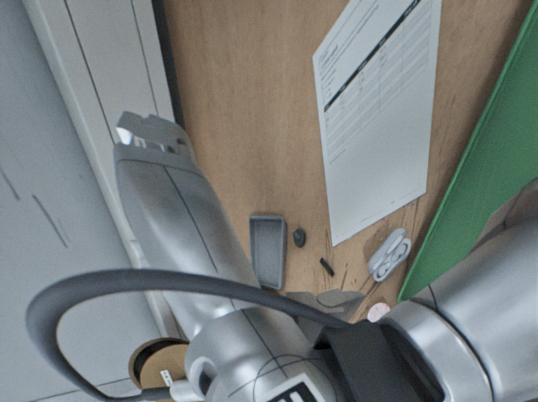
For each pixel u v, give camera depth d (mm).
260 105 256
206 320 53
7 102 208
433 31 164
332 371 58
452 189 200
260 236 351
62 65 205
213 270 53
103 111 239
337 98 214
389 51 181
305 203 285
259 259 377
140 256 63
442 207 200
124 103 249
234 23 230
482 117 161
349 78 202
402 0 165
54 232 268
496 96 162
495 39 152
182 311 55
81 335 336
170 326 423
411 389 54
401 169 215
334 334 51
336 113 220
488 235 50
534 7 130
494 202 190
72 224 278
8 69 202
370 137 215
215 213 56
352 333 54
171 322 421
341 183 250
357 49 190
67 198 265
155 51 252
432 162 201
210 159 332
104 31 217
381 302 297
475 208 199
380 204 239
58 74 214
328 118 226
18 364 291
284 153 268
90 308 332
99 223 299
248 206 337
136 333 407
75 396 363
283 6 203
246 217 350
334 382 51
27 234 251
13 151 222
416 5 163
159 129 73
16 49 201
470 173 190
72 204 271
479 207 197
